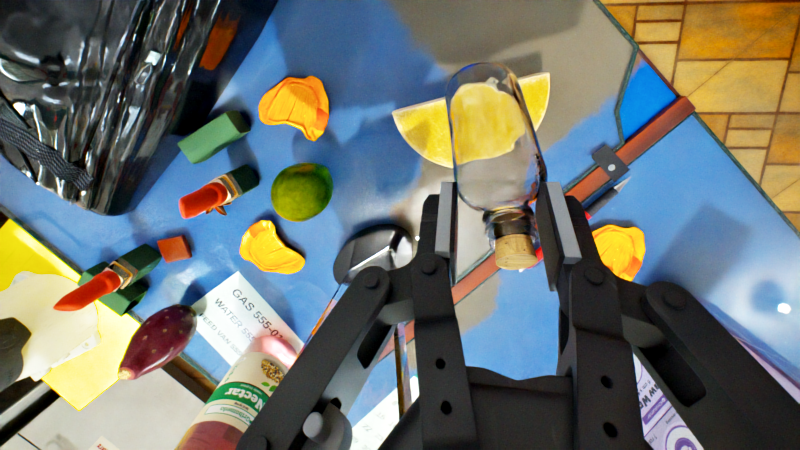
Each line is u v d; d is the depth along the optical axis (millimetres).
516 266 127
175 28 250
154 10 243
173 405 1425
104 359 634
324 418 83
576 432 70
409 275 113
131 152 304
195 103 309
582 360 79
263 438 78
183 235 371
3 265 602
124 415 1291
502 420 77
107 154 302
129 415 1301
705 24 1101
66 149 293
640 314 94
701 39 1112
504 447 73
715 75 1134
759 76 1124
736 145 1179
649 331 93
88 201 331
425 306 99
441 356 83
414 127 298
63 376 651
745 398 73
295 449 80
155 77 265
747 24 1093
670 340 87
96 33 240
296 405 84
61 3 230
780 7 1075
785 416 70
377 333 114
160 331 340
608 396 73
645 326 93
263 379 338
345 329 97
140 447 1260
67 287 587
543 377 83
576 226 119
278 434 80
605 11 293
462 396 76
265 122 332
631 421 69
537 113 286
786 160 1178
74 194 327
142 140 303
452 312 96
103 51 250
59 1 230
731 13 1089
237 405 306
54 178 320
